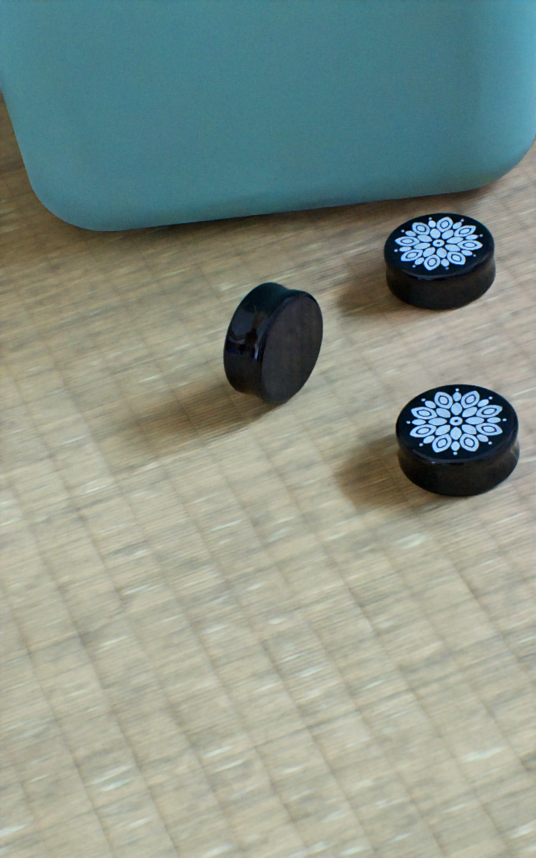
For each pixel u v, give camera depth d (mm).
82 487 605
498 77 651
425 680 533
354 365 632
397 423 589
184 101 650
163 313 664
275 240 686
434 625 547
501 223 678
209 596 565
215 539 582
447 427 584
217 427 618
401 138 662
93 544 586
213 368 640
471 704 525
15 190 727
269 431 614
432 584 559
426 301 645
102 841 507
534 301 645
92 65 641
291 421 616
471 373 623
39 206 718
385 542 573
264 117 655
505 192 691
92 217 680
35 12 629
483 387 596
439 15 633
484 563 562
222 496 595
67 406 634
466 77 648
